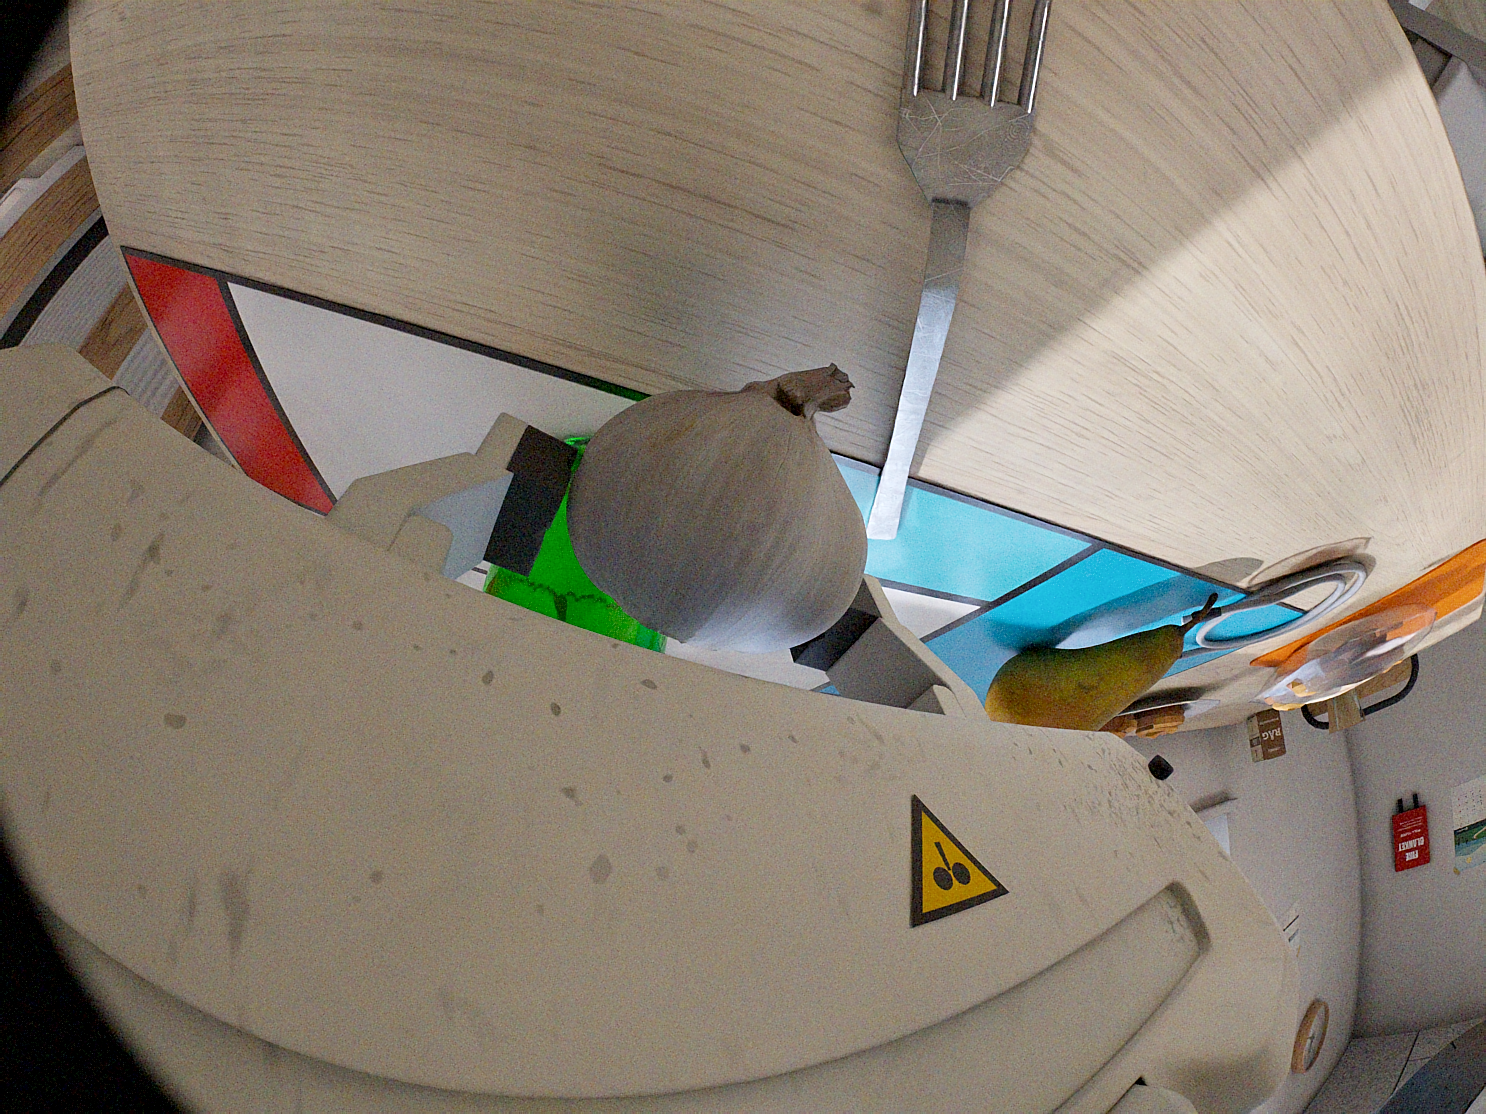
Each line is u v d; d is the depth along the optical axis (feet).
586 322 0.388
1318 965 2.508
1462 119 0.510
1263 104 0.204
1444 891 2.216
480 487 0.183
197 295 0.265
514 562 0.229
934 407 0.468
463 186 0.272
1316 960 2.541
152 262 0.197
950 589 0.796
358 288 0.326
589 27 0.199
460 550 0.194
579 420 0.486
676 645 1.114
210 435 1.304
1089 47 0.206
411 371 0.417
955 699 0.287
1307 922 2.797
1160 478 0.545
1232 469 0.524
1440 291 0.264
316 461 0.554
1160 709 1.865
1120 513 0.610
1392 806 3.781
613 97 0.239
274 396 0.427
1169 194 0.276
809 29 0.214
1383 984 2.128
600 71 0.224
